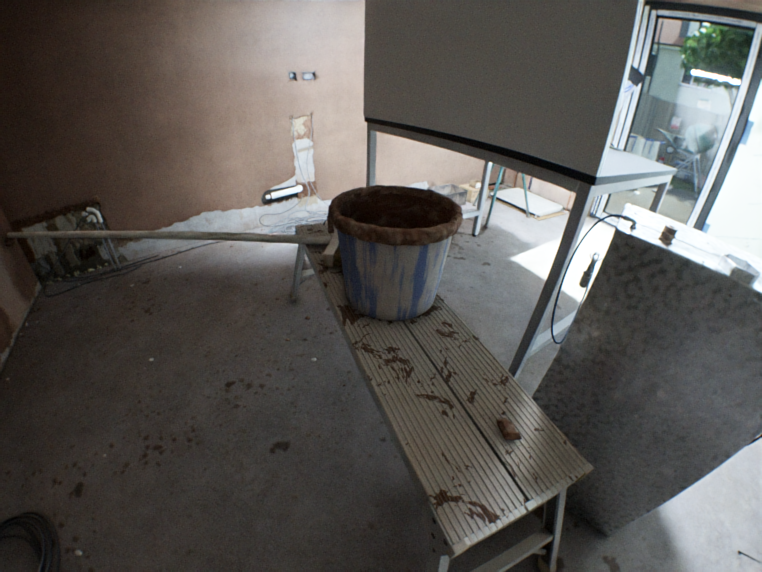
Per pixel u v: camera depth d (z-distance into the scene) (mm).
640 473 579
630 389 546
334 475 918
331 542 752
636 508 611
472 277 1859
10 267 1367
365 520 806
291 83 1933
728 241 1819
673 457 507
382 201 881
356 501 852
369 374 664
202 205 2086
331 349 1368
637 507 608
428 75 999
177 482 852
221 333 1426
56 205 1541
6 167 1258
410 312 791
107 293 1663
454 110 964
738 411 385
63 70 1199
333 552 730
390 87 1194
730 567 529
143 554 659
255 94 1861
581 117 630
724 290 363
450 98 958
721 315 376
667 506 742
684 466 491
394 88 1176
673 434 496
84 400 1053
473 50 808
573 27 550
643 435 550
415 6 913
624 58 491
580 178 695
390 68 1151
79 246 1754
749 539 572
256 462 938
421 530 782
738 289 344
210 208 2129
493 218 2650
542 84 680
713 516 673
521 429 553
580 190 714
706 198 1882
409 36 997
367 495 868
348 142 2392
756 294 324
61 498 729
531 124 753
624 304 503
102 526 695
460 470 493
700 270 383
